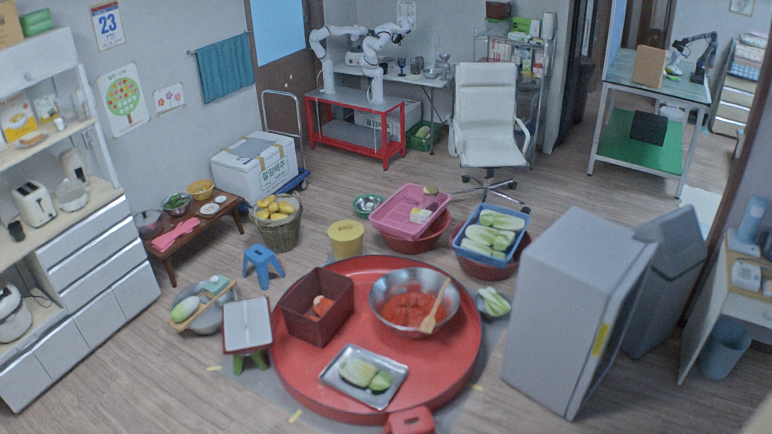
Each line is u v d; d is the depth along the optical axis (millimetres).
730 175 2144
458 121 3711
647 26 6236
